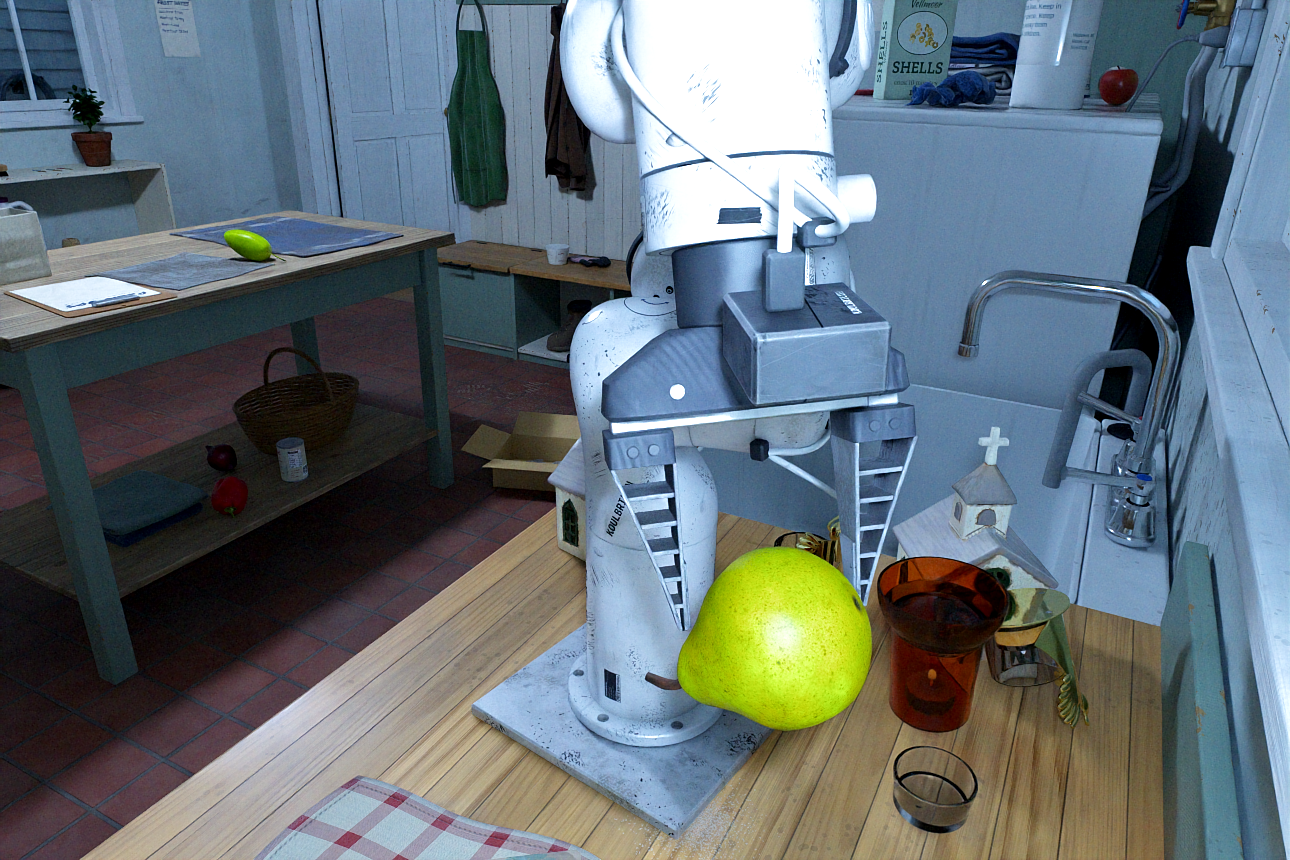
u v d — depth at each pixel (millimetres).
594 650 650
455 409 3676
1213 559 754
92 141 3888
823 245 304
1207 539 803
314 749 644
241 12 4610
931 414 1479
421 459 3222
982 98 1480
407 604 2380
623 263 4200
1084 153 1304
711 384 327
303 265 2276
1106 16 2551
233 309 2156
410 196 5646
